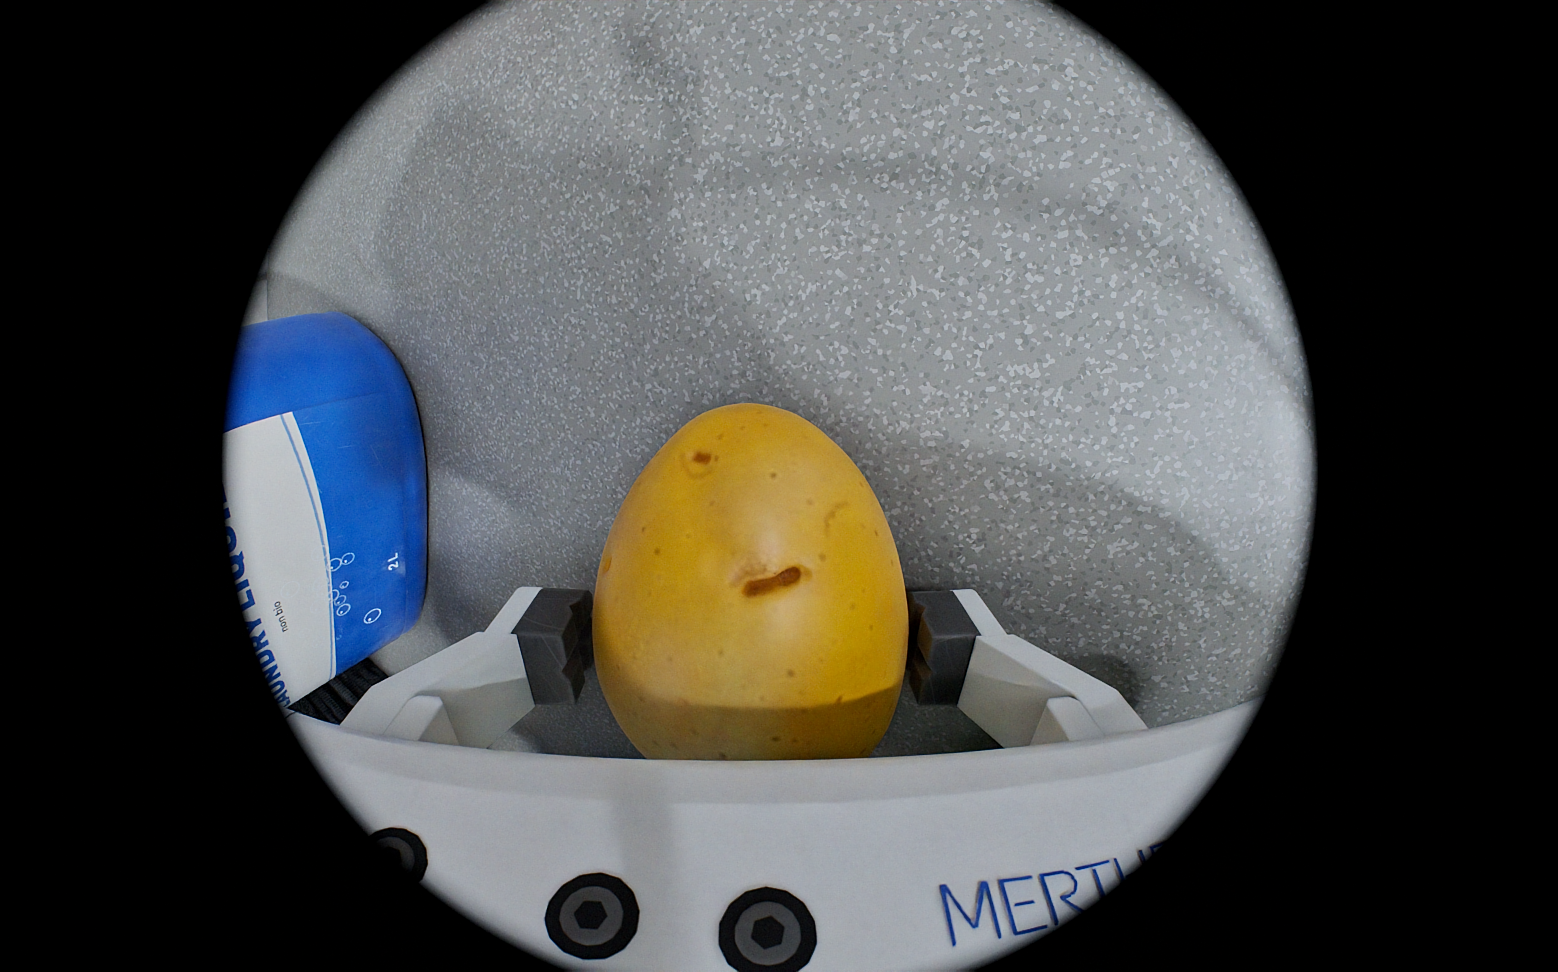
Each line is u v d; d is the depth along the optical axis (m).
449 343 0.151
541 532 0.160
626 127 0.104
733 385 0.114
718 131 0.097
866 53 0.081
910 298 0.093
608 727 0.183
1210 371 0.075
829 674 0.073
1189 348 0.076
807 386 0.107
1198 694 0.091
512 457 0.154
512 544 0.169
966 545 0.104
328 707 0.243
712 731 0.074
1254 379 0.072
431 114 0.126
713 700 0.072
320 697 0.244
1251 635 0.083
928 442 0.100
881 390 0.101
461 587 0.195
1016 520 0.098
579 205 0.115
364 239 0.155
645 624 0.076
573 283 0.123
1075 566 0.095
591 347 0.127
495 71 0.113
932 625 0.087
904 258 0.091
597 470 0.140
